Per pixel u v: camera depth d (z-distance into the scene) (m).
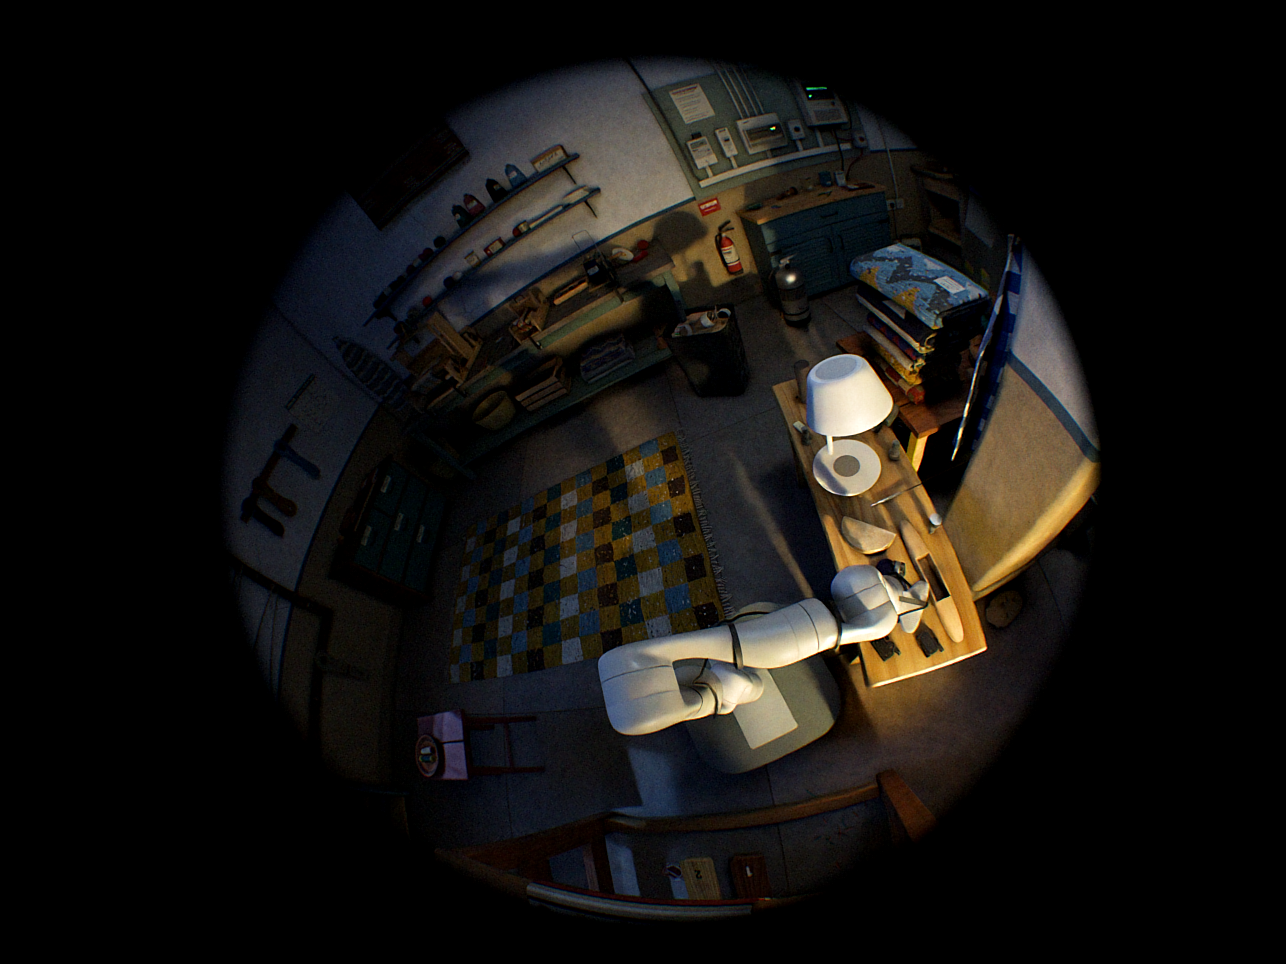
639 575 1.642
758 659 0.372
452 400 2.212
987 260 1.331
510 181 1.519
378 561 1.941
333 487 2.083
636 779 1.123
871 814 0.720
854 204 1.609
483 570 2.162
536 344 1.958
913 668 0.575
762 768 0.985
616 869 0.894
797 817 0.768
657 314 2.602
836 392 0.615
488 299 2.258
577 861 0.954
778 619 0.389
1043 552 0.857
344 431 2.298
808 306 2.035
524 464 2.624
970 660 0.852
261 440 1.498
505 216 1.802
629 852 0.934
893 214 1.899
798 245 1.872
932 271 0.669
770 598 1.329
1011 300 0.417
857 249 1.877
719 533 1.590
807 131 1.452
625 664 0.365
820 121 1.309
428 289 2.066
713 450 1.873
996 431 0.565
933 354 0.791
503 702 1.562
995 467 0.608
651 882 0.820
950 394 0.885
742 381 1.945
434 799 1.333
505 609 1.892
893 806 0.502
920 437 0.892
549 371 2.606
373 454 2.550
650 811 1.025
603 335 2.684
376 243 1.644
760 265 2.220
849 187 1.585
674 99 1.292
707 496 1.730
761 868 0.603
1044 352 0.333
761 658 0.371
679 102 1.312
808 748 0.963
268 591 1.315
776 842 0.793
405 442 2.949
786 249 1.895
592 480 2.155
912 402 0.933
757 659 0.373
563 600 1.752
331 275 1.669
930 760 0.736
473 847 0.549
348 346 2.151
